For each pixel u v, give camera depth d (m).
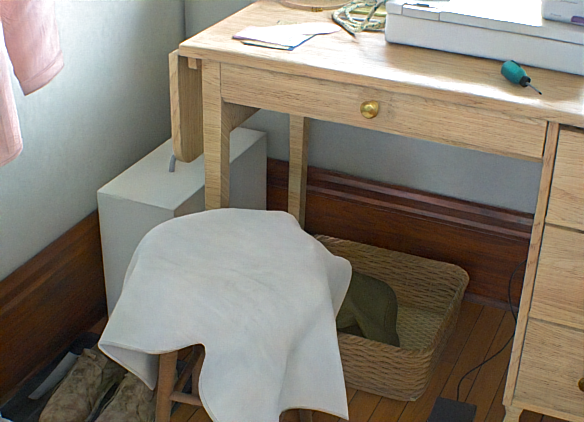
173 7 2.334
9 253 1.940
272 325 1.514
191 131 1.918
